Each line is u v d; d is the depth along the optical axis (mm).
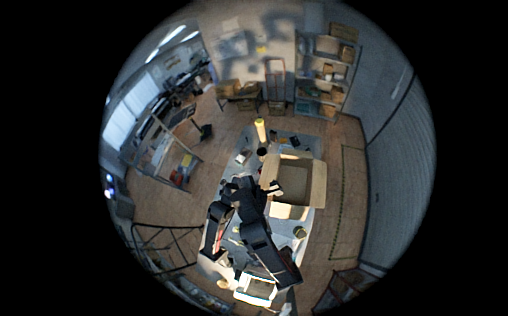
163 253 977
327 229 1210
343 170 1597
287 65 1653
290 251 453
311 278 831
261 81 2107
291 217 574
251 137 1030
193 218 1443
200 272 447
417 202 289
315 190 591
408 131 577
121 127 1688
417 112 365
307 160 715
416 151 441
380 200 969
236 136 2163
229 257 537
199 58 4713
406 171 587
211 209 321
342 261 876
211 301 444
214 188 1691
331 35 729
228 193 378
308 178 738
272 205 589
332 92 1658
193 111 1595
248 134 1051
